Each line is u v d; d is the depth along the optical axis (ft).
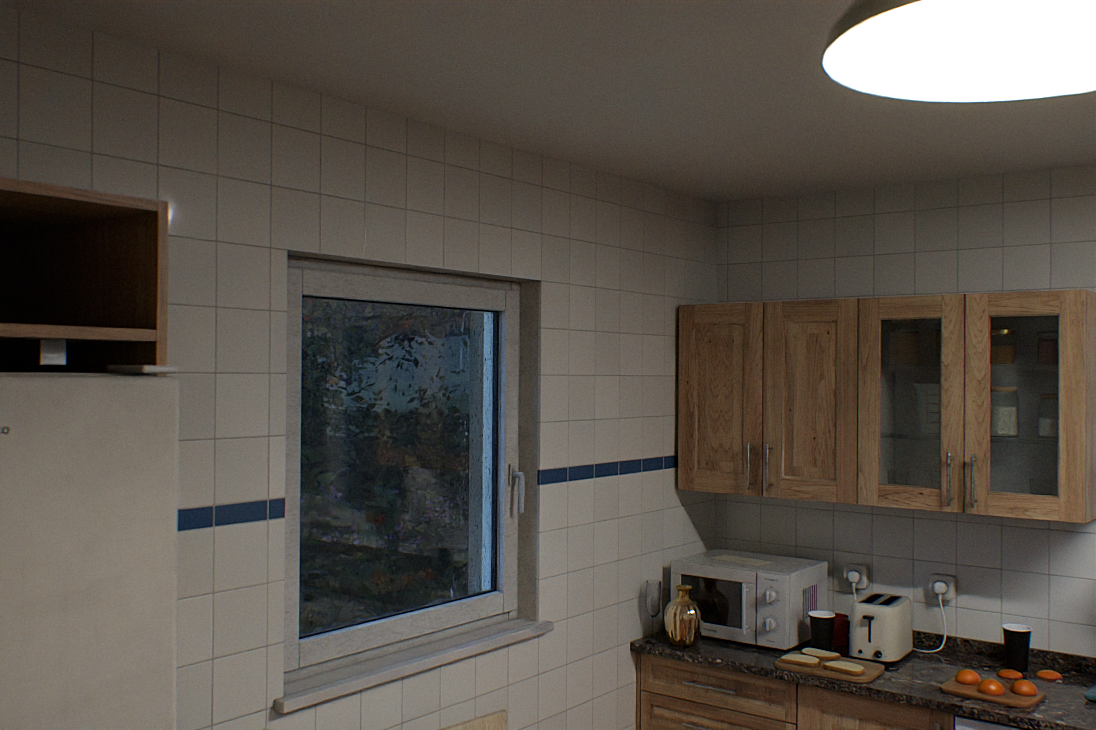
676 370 13.217
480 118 9.475
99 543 4.876
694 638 12.148
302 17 6.813
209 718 7.855
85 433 4.821
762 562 12.678
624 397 12.283
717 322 12.796
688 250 13.450
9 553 4.550
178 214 7.643
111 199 5.200
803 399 12.116
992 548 11.883
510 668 10.640
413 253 9.541
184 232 7.682
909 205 12.491
